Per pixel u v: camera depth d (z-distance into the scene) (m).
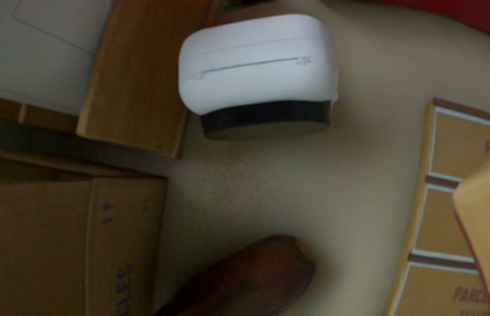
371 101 0.228
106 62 0.150
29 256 0.116
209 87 0.132
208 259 0.259
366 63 0.230
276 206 0.246
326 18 0.239
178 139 0.255
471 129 0.183
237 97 0.133
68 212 0.148
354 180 0.230
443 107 0.189
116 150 0.287
